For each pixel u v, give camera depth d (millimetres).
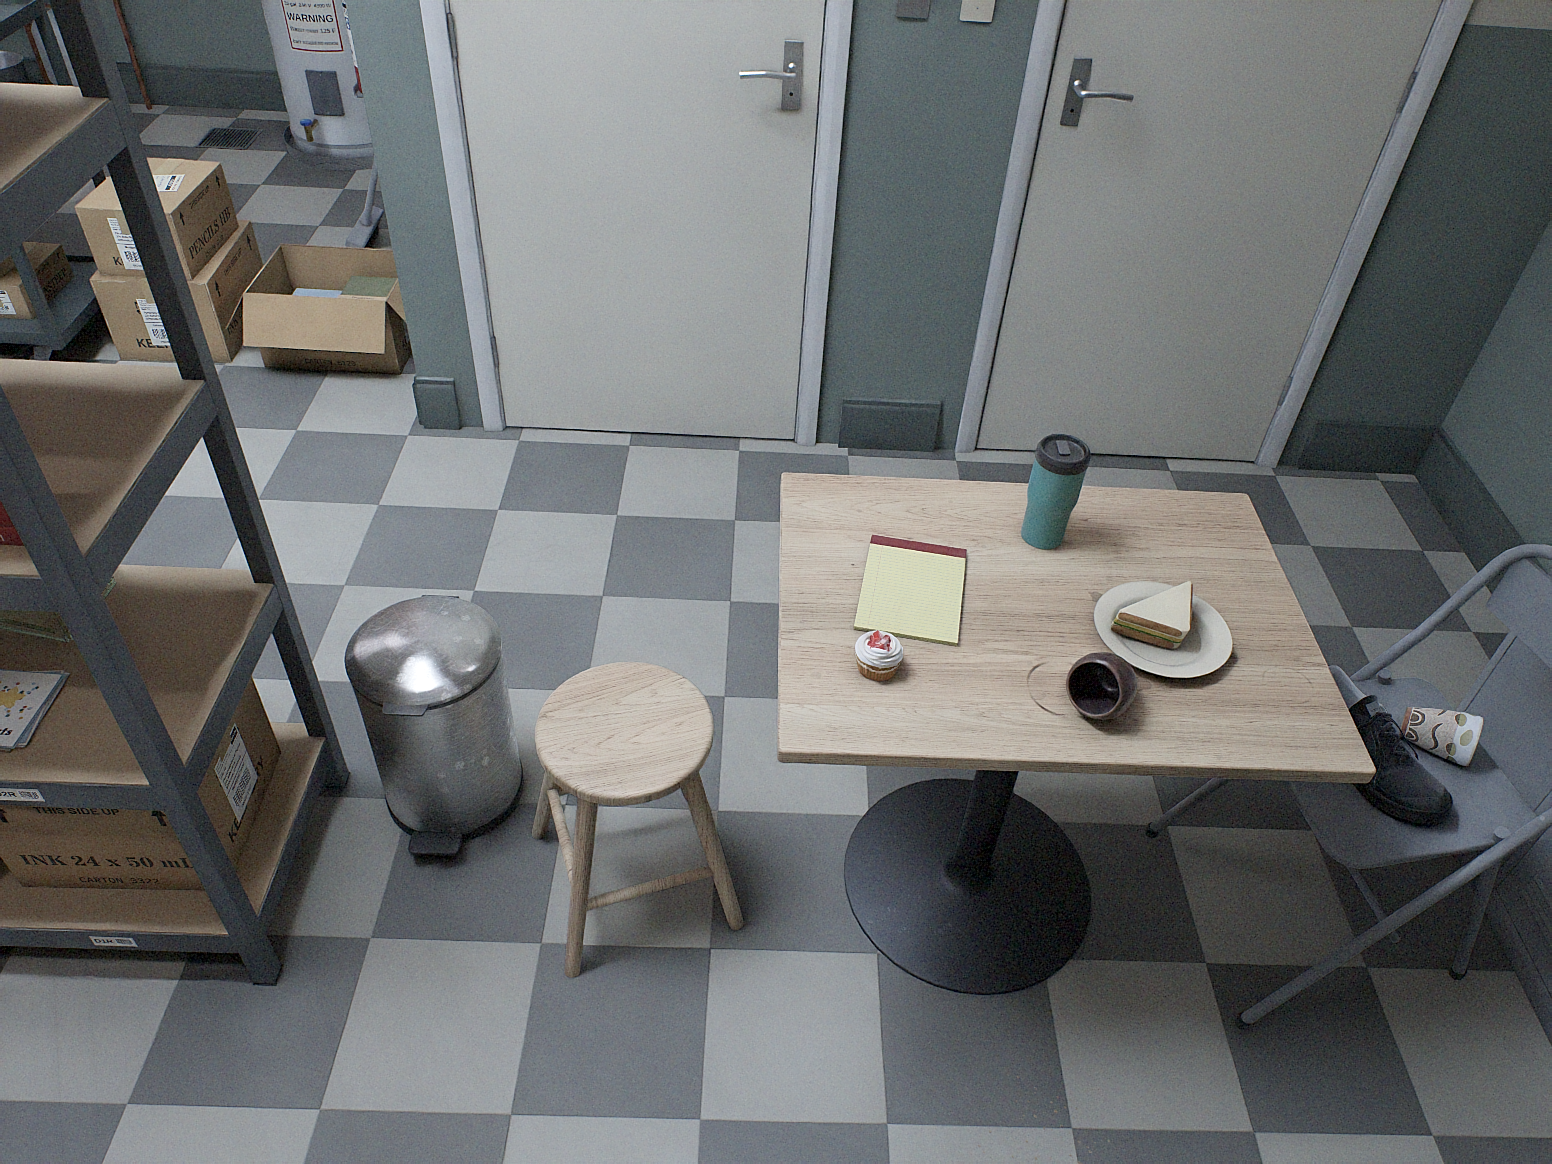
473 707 2020
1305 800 1842
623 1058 1933
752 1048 1958
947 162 2710
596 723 1887
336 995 1985
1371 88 2592
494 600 2721
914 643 1651
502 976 2028
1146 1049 1996
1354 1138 1902
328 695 2478
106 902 1913
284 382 3333
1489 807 1852
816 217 2790
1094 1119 1902
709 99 2611
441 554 2829
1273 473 3278
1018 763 1509
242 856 1993
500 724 2123
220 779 1901
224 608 1874
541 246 2855
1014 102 2615
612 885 2175
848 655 1626
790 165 2715
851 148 2688
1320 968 1942
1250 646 1686
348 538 2853
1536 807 2094
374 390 3329
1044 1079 1947
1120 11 2483
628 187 2752
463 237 2822
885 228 2823
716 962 2071
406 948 2057
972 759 1504
